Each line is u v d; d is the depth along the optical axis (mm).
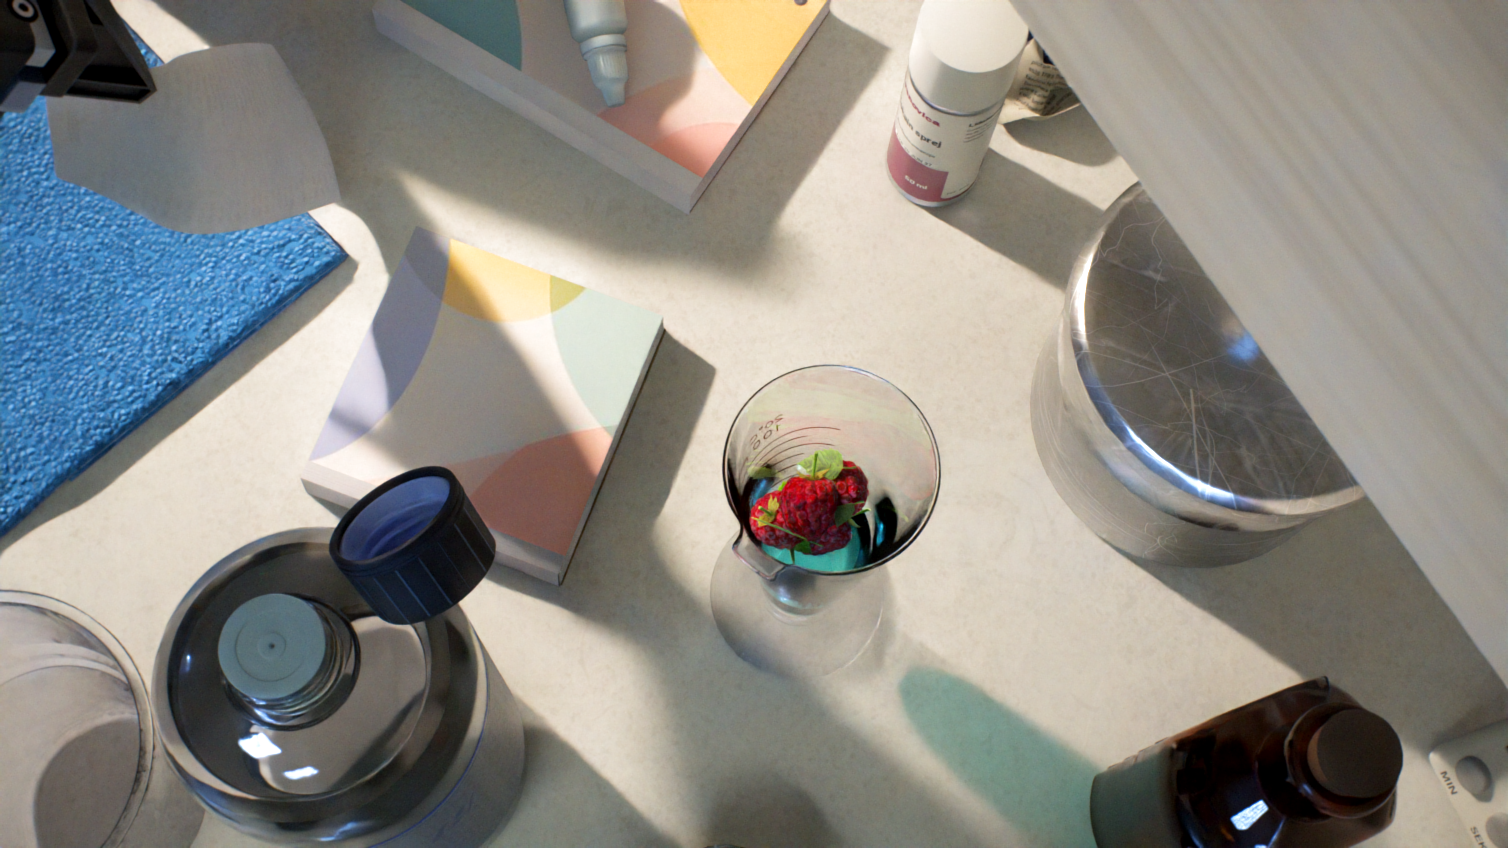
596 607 660
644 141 697
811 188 714
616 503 672
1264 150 104
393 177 708
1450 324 96
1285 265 109
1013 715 654
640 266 701
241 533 662
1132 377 583
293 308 689
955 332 698
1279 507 575
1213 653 664
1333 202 101
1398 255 98
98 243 689
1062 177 720
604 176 712
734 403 686
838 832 639
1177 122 112
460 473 656
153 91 578
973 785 646
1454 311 95
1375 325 103
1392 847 646
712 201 711
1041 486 681
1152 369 584
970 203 715
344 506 666
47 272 685
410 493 436
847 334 696
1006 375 694
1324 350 110
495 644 654
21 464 661
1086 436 618
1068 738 653
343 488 653
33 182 696
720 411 684
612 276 699
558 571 648
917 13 740
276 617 429
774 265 703
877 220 711
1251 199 108
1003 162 721
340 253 693
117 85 567
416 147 712
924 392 690
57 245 688
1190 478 575
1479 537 105
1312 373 113
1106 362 585
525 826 635
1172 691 660
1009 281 706
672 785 641
